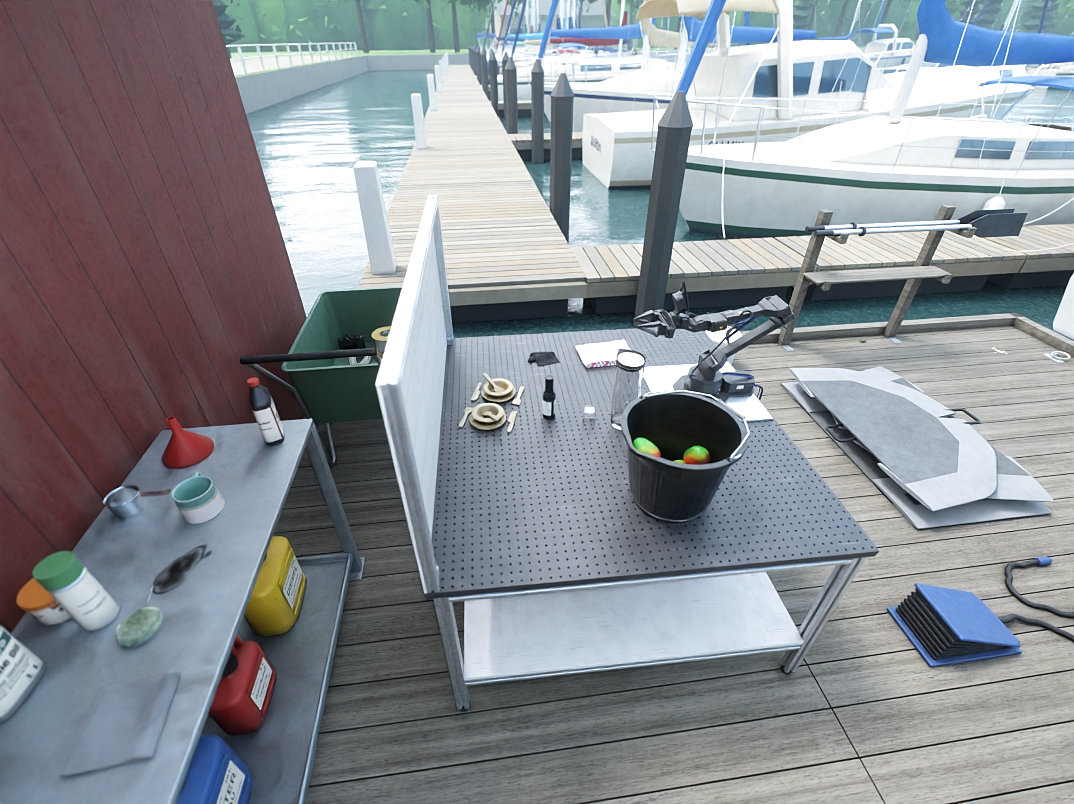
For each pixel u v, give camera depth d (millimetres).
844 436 2788
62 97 1353
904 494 2413
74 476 1298
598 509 1456
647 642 1618
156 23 1808
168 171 1816
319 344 2703
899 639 1855
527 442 1700
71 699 953
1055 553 2158
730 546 1347
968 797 1464
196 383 1892
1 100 1170
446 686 1731
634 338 2284
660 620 1680
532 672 1552
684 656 1594
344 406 2391
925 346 3615
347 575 1941
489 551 1339
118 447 1463
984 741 1582
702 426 1474
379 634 1884
